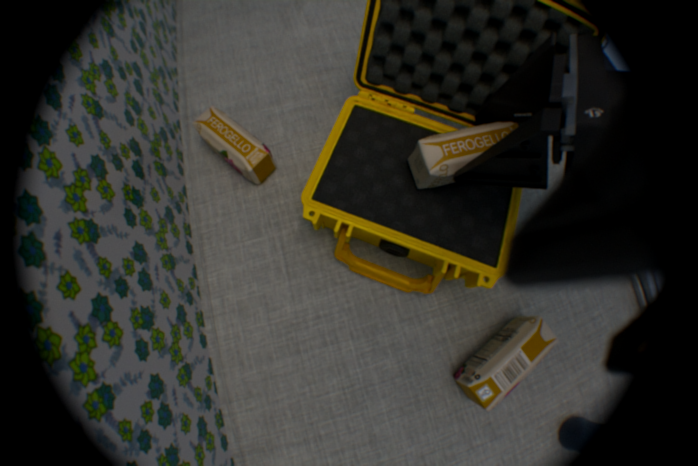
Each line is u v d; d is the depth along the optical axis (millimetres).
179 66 410
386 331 304
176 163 337
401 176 286
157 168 285
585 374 289
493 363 255
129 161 234
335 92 395
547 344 257
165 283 247
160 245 256
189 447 203
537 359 253
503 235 268
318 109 386
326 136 373
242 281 317
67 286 139
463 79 264
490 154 198
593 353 296
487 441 271
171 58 390
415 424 277
